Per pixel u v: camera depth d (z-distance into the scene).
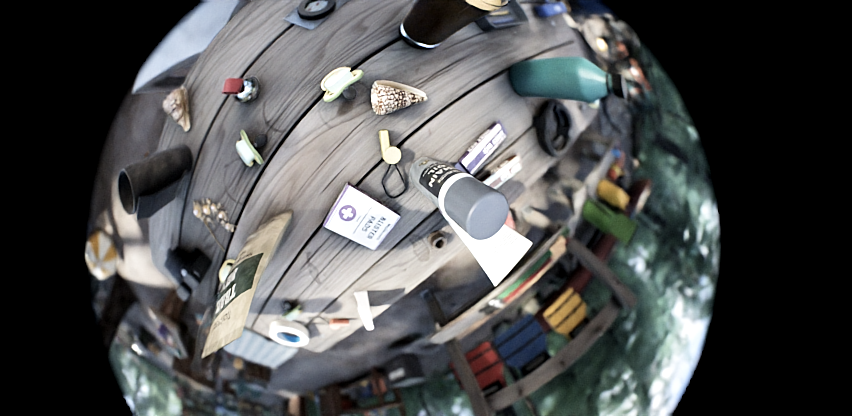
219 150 0.147
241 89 0.096
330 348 2.023
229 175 0.175
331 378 2.852
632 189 1.307
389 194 0.275
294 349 1.869
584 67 0.061
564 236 0.937
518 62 0.153
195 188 0.154
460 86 0.193
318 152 0.209
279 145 0.191
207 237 0.206
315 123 0.184
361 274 0.357
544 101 0.217
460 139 0.247
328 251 0.304
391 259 0.353
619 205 0.751
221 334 0.095
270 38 0.078
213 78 0.073
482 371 1.106
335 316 0.416
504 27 0.111
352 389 2.855
